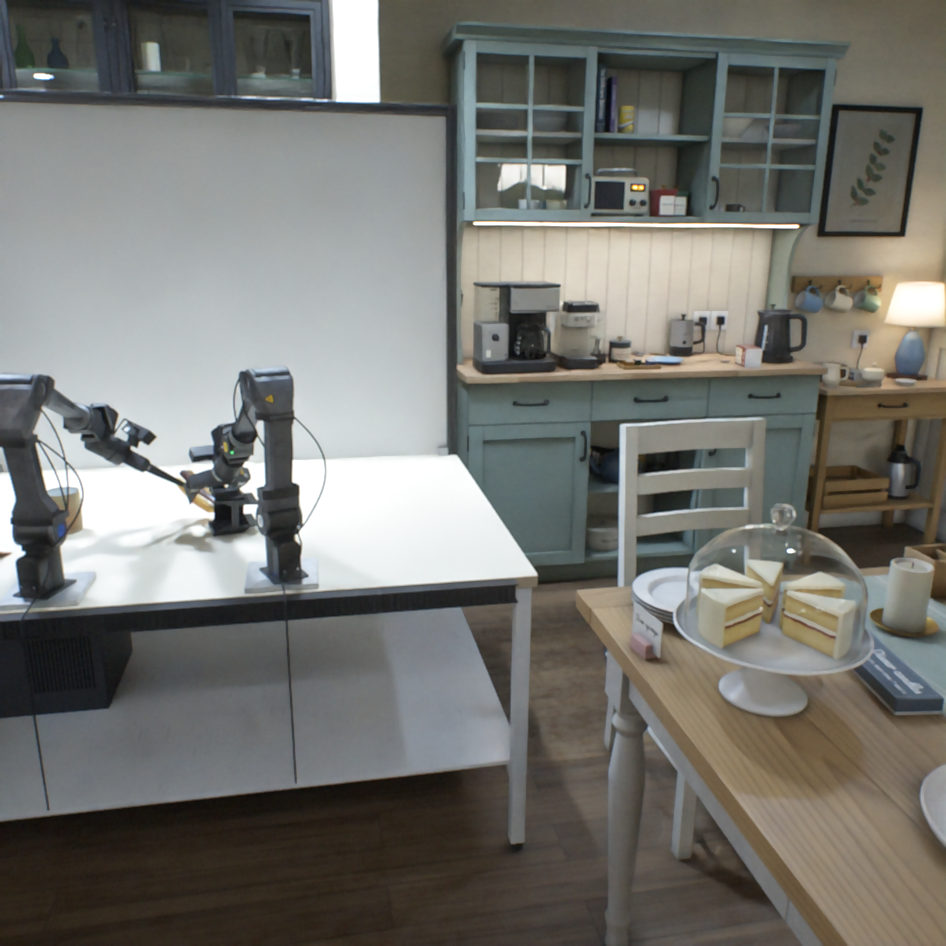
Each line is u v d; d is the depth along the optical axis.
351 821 2.098
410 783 2.245
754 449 2.243
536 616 3.231
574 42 3.091
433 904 1.841
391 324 2.654
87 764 1.943
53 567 1.669
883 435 4.178
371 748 2.011
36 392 1.570
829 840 0.967
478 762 1.960
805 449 3.573
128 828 2.068
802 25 3.562
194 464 2.649
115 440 1.931
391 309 2.642
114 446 1.924
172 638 2.548
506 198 3.490
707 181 3.329
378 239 2.578
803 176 3.508
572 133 3.210
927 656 1.390
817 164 3.385
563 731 2.485
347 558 1.893
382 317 2.643
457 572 1.819
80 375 2.520
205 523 2.114
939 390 3.725
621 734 1.582
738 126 3.383
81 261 2.437
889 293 3.976
